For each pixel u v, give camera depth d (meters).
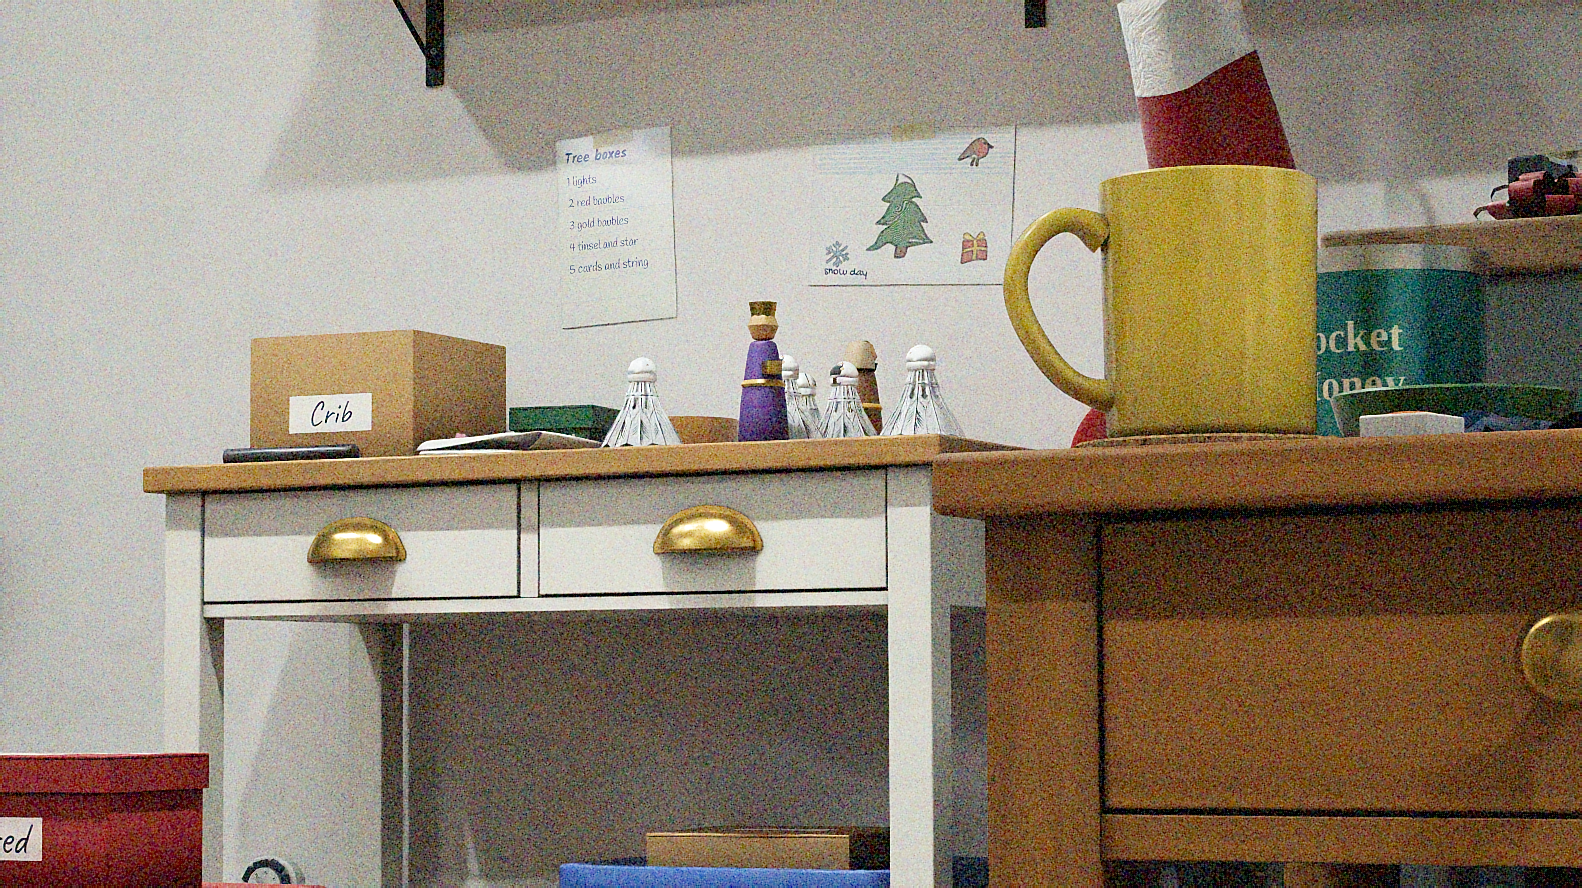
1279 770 1.169
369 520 3.087
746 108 3.376
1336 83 3.114
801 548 2.900
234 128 3.642
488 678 3.463
